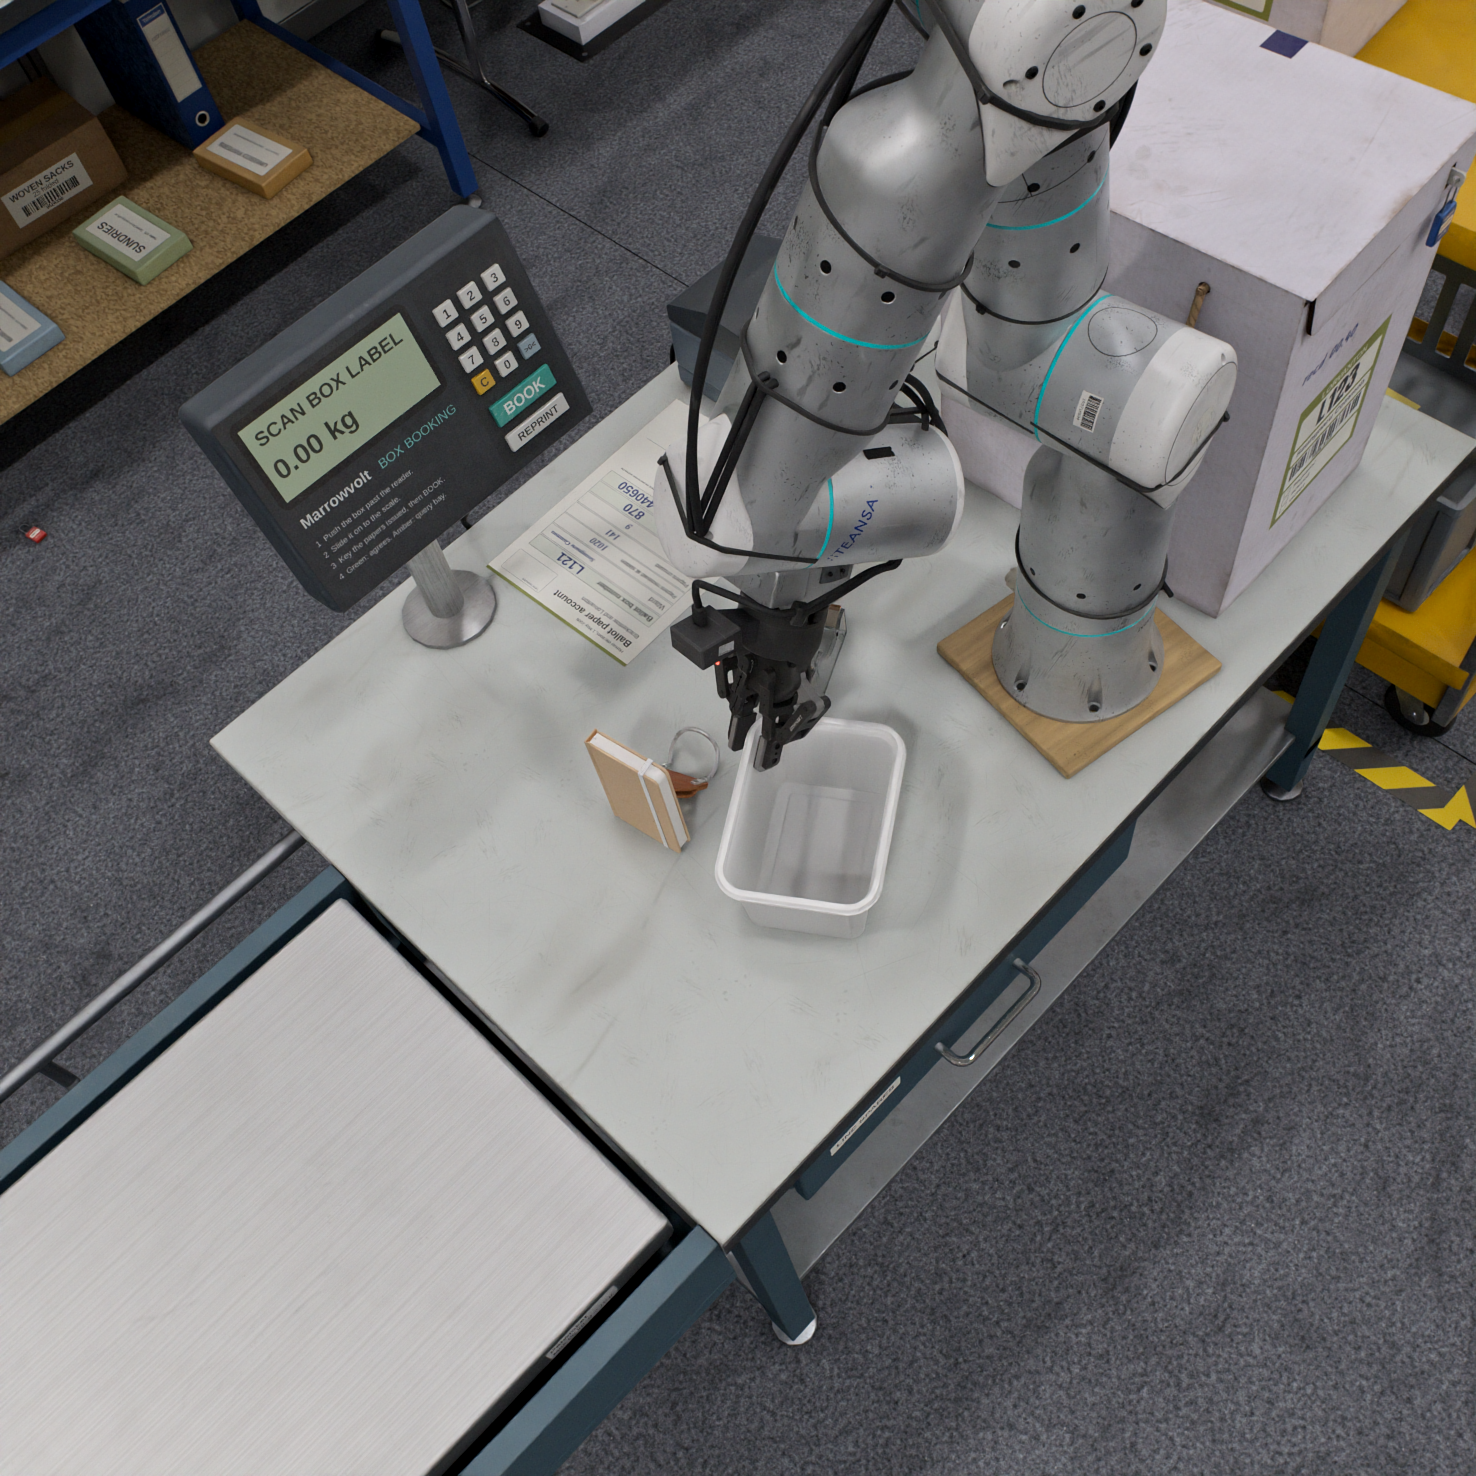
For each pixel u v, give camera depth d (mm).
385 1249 1253
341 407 1154
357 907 1491
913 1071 1360
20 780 2426
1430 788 2122
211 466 2726
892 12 3149
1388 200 1141
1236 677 1430
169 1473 1185
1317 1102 1925
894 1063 1283
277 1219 1277
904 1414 1800
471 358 1205
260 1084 1340
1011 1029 1852
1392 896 2050
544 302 2837
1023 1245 1880
